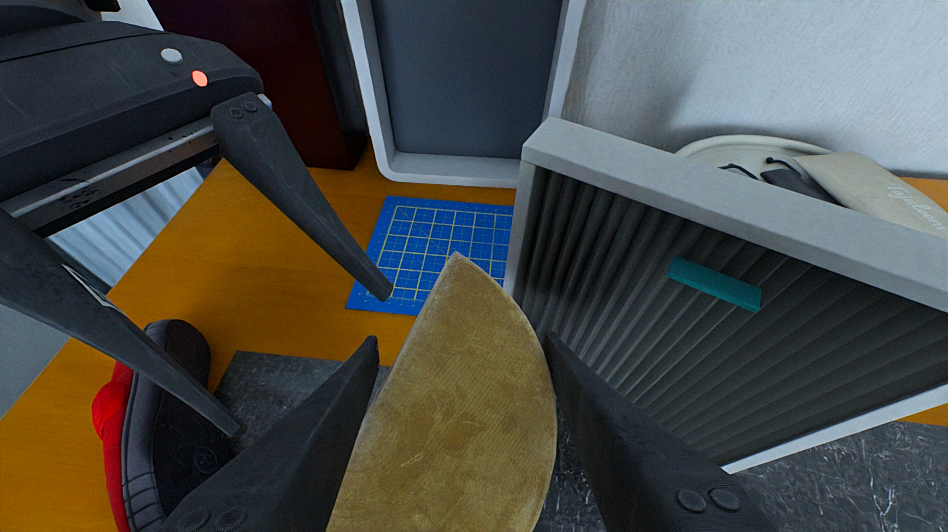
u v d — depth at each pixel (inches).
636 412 3.54
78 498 11.09
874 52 17.95
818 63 18.55
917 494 11.52
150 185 5.75
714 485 2.65
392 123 19.47
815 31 17.53
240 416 12.57
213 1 14.67
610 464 3.28
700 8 17.30
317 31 15.44
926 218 14.68
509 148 20.16
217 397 12.95
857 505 11.32
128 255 27.22
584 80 20.34
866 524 11.02
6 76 4.14
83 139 4.47
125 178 5.02
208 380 13.34
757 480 11.68
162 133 5.23
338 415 3.84
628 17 17.87
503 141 19.85
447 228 17.97
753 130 21.54
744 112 20.80
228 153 5.84
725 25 17.72
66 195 4.56
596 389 3.97
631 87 20.37
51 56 4.39
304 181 5.50
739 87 19.81
